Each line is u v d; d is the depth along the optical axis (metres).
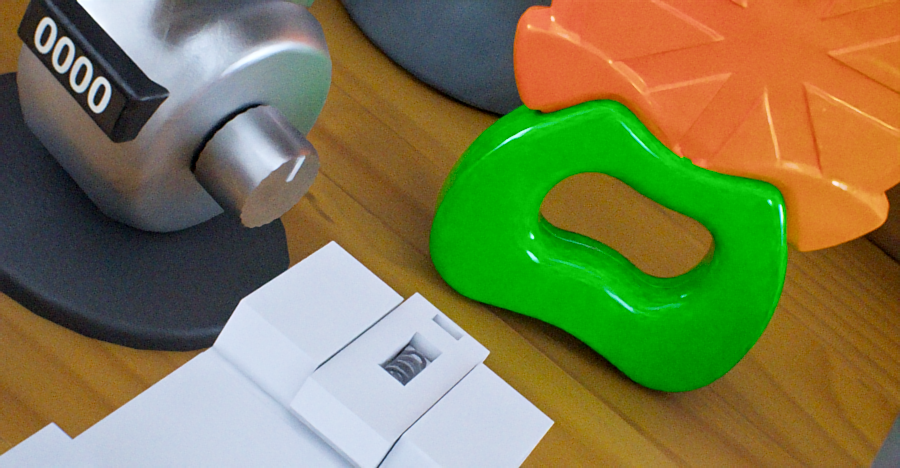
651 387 0.340
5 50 0.322
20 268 0.273
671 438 0.335
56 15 0.261
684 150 0.313
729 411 0.353
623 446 0.325
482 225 0.323
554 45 0.303
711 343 0.332
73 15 0.262
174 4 0.263
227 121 0.273
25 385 0.261
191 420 0.186
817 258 0.424
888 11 0.293
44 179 0.286
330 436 0.192
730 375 0.363
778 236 0.318
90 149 0.266
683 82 0.304
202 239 0.295
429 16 0.380
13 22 0.330
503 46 0.380
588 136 0.310
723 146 0.309
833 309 0.408
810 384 0.377
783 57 0.299
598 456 0.319
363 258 0.329
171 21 0.262
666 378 0.338
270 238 0.310
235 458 0.185
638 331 0.332
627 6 0.296
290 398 0.196
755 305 0.326
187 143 0.269
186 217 0.288
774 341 0.383
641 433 0.331
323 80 0.286
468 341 0.213
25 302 0.273
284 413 0.196
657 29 0.298
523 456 0.199
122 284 0.279
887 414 0.384
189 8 0.263
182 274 0.287
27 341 0.268
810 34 0.296
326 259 0.209
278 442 0.191
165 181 0.273
